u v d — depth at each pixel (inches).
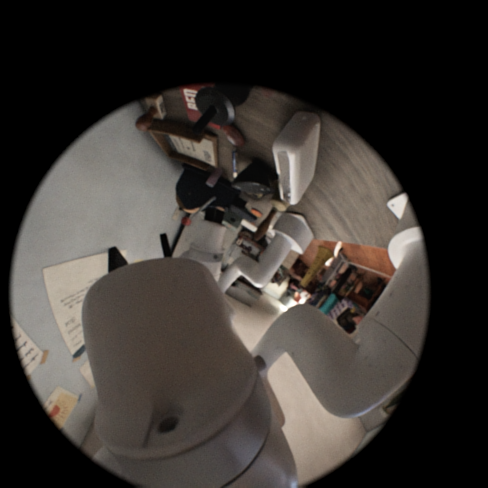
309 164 3.44
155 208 15.59
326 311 54.03
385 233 3.70
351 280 75.08
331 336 3.80
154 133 5.04
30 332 3.27
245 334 95.12
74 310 8.56
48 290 4.85
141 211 13.07
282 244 13.81
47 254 4.00
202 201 14.31
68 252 5.93
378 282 40.79
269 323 141.36
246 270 17.37
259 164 6.96
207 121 2.18
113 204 8.21
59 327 6.63
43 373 4.11
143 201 12.15
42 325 4.55
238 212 16.03
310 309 5.30
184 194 13.78
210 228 7.72
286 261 106.64
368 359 2.14
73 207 4.51
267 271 15.36
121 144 4.31
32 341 3.38
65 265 6.03
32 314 3.49
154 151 7.63
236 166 8.41
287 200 5.93
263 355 7.35
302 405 52.42
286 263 107.37
